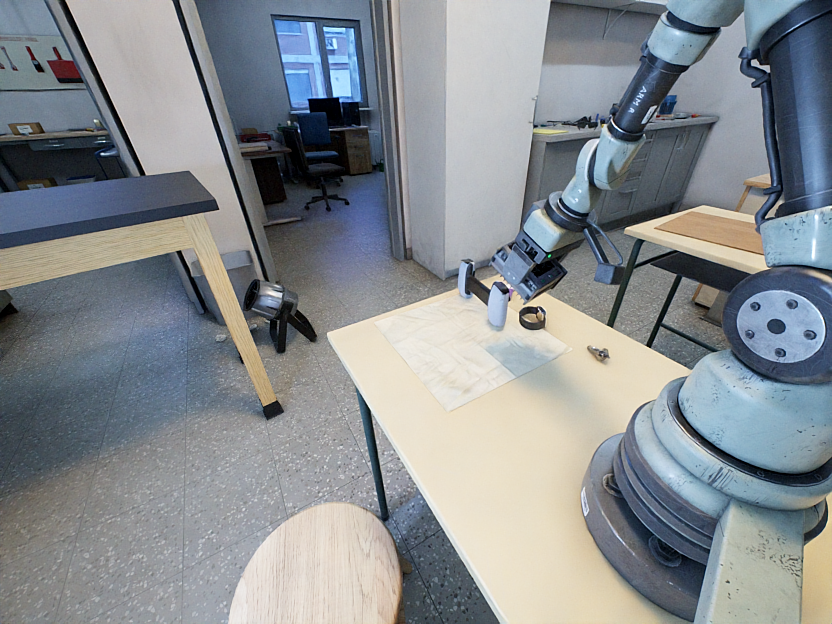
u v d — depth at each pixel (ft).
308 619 1.786
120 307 7.463
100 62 4.846
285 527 2.164
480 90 6.256
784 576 0.695
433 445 1.520
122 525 3.599
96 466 4.195
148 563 3.295
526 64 6.484
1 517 3.705
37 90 13.530
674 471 0.913
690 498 0.879
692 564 0.987
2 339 6.556
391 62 6.887
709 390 0.837
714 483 0.840
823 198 0.642
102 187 3.708
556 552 1.155
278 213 13.255
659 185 10.443
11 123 13.170
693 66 10.245
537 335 2.176
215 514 3.668
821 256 0.636
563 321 2.304
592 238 1.378
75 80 13.819
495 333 2.204
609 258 8.900
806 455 0.742
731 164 10.167
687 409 0.910
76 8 4.523
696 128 9.968
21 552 3.408
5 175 14.141
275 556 2.032
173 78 5.295
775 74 0.699
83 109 14.383
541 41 6.418
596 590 1.064
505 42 6.070
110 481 4.023
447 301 2.563
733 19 0.835
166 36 5.051
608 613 1.017
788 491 0.761
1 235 2.438
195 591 3.096
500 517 1.255
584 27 8.609
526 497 1.314
